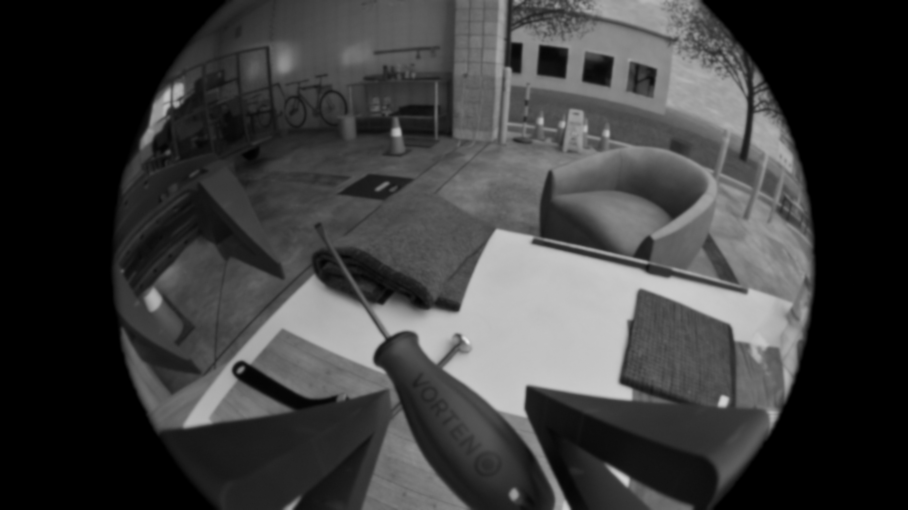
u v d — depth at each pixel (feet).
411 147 12.334
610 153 5.136
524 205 7.797
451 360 1.117
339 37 13.202
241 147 8.557
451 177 9.315
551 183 5.103
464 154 11.515
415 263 1.238
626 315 1.315
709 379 0.940
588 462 0.200
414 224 1.400
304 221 6.895
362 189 8.498
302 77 15.327
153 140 7.448
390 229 1.345
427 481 0.734
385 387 1.001
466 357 1.131
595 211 4.381
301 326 1.207
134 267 0.310
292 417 0.166
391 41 12.808
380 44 13.034
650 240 3.319
